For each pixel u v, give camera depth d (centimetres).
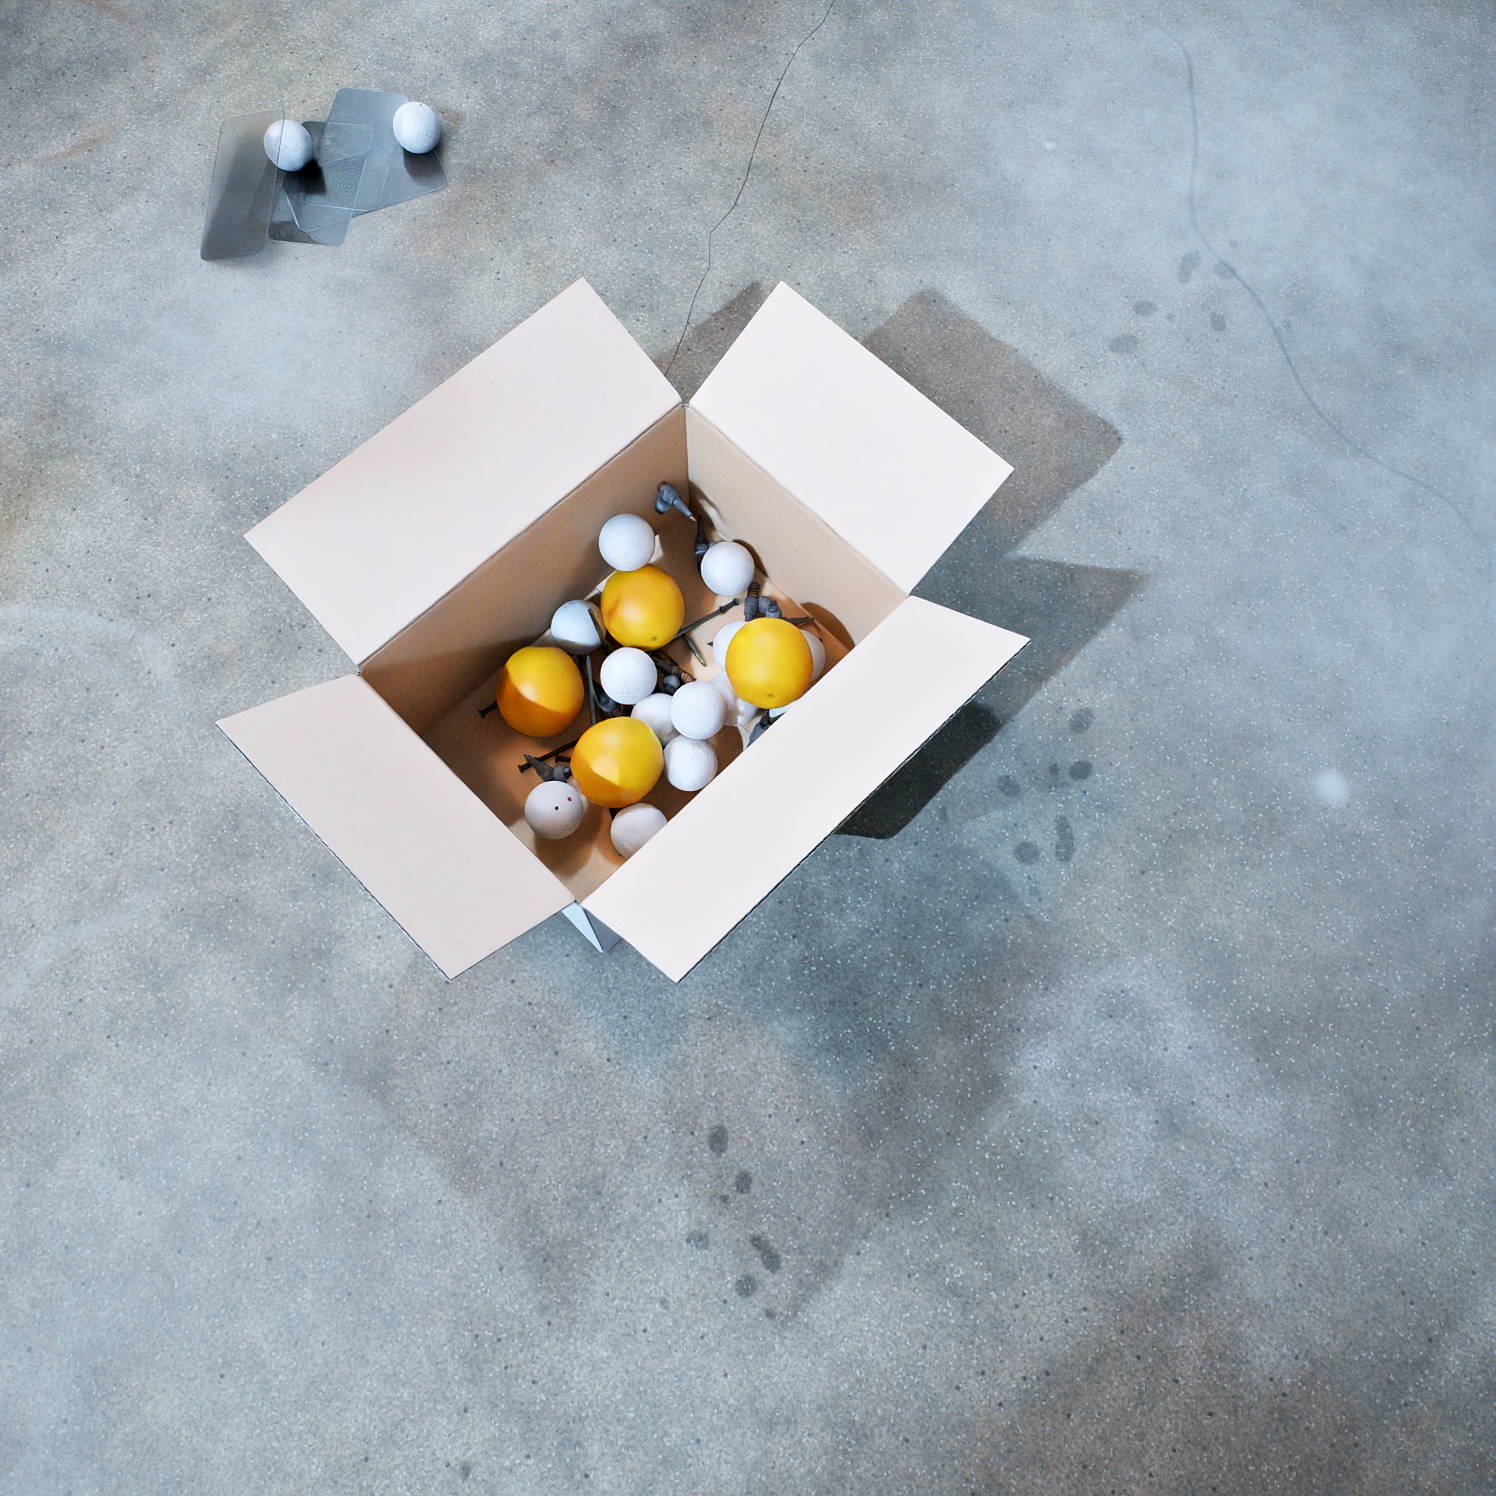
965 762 99.7
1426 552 107.2
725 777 82.2
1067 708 101.5
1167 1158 89.5
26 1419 82.3
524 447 89.1
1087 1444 83.1
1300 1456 83.1
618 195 118.9
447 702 98.3
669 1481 81.8
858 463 89.0
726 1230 87.2
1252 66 126.3
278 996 92.2
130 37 124.6
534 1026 91.8
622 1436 82.7
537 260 116.0
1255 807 98.8
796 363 90.5
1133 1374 84.6
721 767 98.8
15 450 107.8
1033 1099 90.7
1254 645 103.8
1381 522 108.1
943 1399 83.8
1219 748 100.5
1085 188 120.3
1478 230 119.5
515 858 79.6
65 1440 82.0
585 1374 83.9
